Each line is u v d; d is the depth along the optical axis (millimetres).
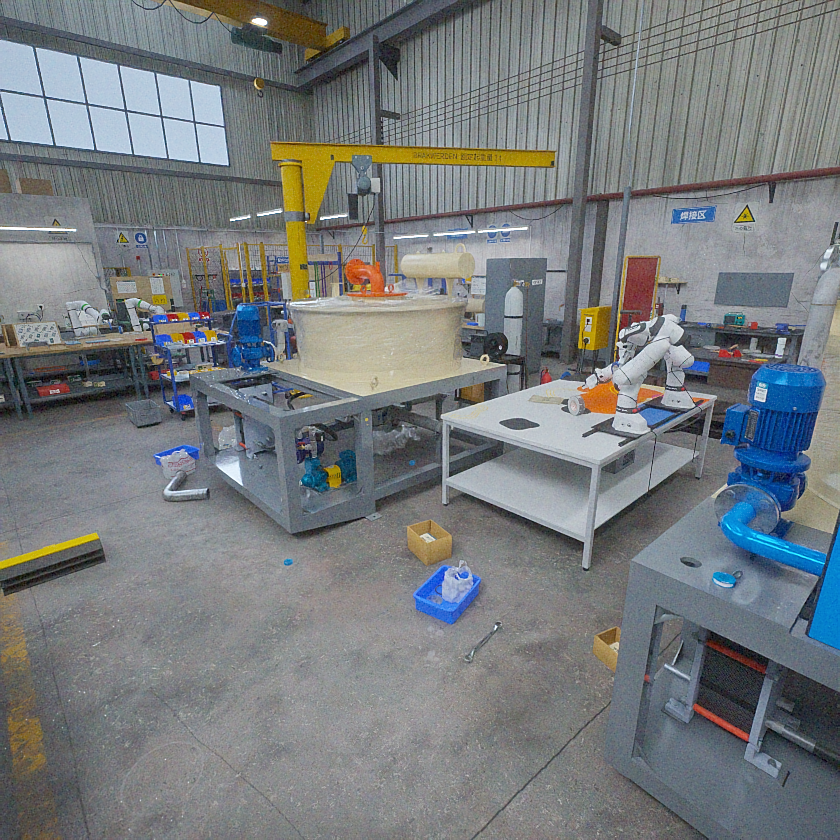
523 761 1807
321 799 1687
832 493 1765
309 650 2341
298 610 2613
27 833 1598
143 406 5935
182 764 1812
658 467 3781
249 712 2020
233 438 4963
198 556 3112
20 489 4092
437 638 2405
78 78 10483
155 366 7589
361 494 3491
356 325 3558
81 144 10757
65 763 1822
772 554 1271
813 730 1702
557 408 3625
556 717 1979
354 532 3366
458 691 2105
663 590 1399
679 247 7644
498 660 2267
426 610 2561
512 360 5804
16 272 7749
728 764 1591
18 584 2824
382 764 1803
